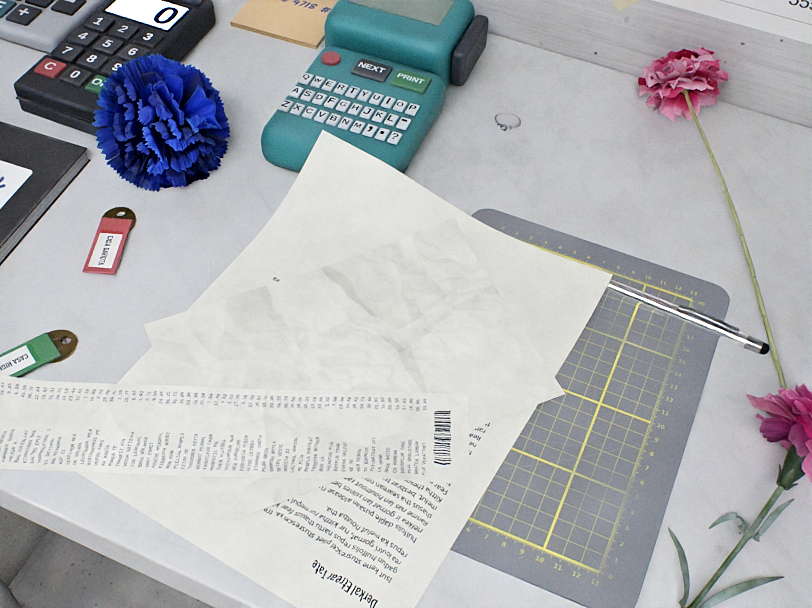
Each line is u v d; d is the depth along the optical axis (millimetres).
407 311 609
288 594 497
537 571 507
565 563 510
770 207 682
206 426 555
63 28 755
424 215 651
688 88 697
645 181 694
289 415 561
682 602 495
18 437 548
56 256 633
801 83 716
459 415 562
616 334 604
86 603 1309
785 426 530
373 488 532
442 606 497
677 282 632
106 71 706
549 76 763
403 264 634
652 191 688
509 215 664
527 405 568
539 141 716
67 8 766
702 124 734
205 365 582
